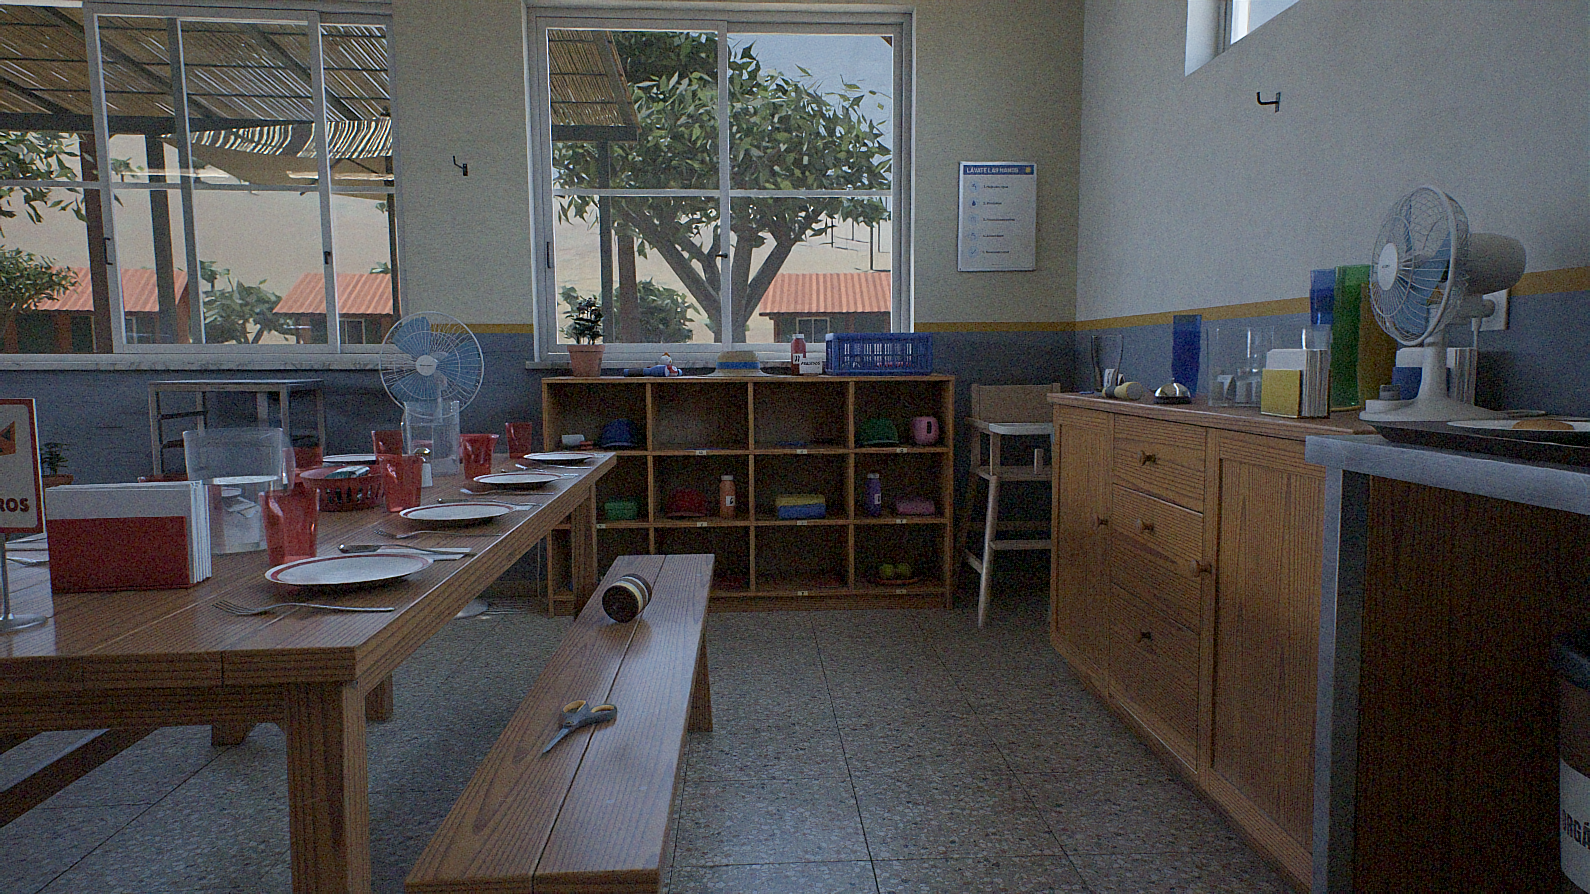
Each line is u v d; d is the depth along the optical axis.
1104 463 2.758
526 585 4.305
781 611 4.038
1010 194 4.248
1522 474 1.090
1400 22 2.221
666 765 1.418
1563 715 1.402
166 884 2.009
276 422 4.190
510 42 4.096
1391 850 1.683
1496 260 1.679
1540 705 1.672
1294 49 2.632
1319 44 2.521
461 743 2.692
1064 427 3.097
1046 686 3.118
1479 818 1.686
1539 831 1.693
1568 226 1.783
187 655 0.987
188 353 4.248
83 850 2.155
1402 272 1.701
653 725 1.570
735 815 2.258
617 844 1.192
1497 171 1.942
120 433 4.162
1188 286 3.243
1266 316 2.768
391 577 1.219
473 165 4.134
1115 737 2.707
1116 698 2.672
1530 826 1.691
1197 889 1.951
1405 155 2.201
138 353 4.238
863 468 4.316
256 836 2.196
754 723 2.814
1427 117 2.134
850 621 3.881
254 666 0.992
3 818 1.770
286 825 2.243
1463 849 1.689
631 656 1.930
